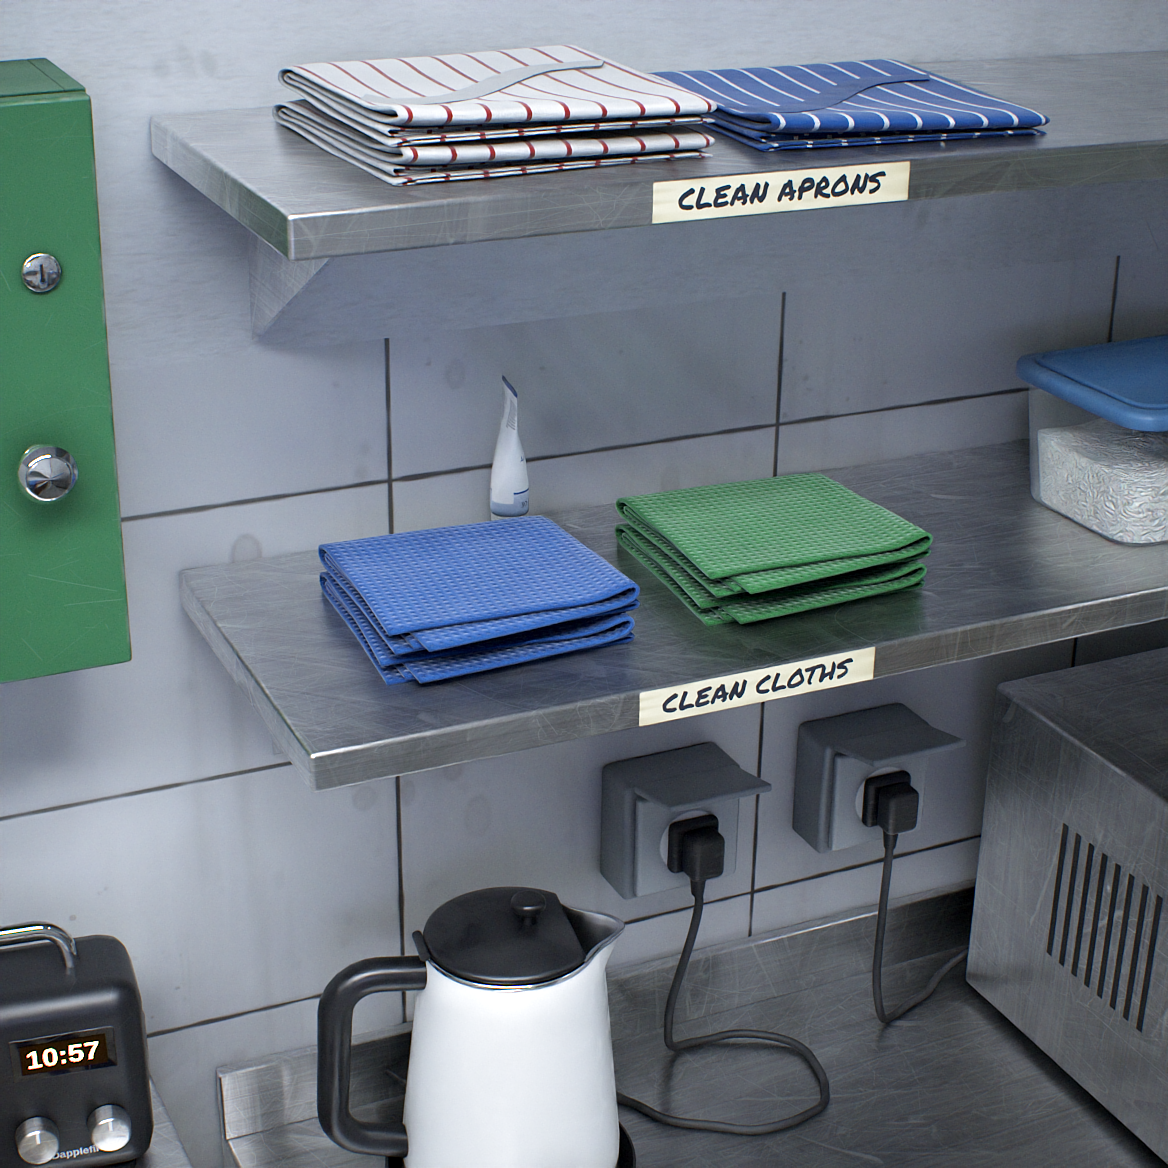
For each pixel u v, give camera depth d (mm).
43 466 1146
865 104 1266
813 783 1644
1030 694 1611
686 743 1617
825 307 1522
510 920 1431
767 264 1488
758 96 1288
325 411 1386
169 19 1246
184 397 1340
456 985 1391
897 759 1576
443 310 1395
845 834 1646
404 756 1174
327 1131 1449
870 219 1510
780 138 1188
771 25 1418
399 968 1411
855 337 1543
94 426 1183
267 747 1462
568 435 1471
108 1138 1346
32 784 1396
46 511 1189
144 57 1248
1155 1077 1516
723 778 1554
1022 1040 1685
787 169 1139
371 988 1407
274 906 1513
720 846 1551
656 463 1511
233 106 1283
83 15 1223
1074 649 1755
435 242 1067
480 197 1069
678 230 1447
